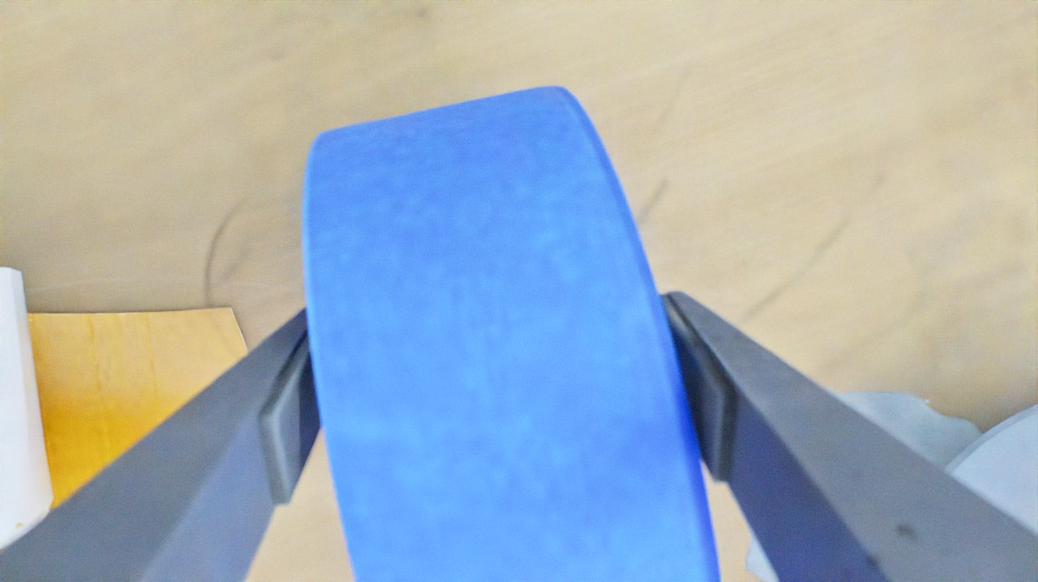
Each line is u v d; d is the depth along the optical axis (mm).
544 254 87
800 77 202
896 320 203
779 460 66
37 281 192
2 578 51
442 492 80
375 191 96
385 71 196
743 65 201
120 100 193
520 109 108
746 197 201
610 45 199
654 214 200
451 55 197
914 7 203
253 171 195
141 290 193
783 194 202
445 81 197
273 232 195
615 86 199
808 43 202
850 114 202
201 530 60
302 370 86
